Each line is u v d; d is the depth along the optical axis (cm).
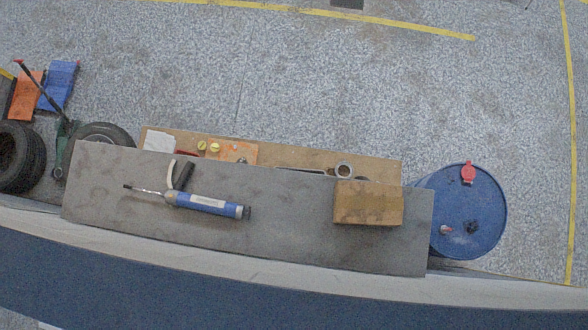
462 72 323.9
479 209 216.4
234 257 134.5
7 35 337.0
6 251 69.8
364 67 324.8
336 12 334.6
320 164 220.6
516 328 66.6
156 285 68.9
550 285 157.5
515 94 320.2
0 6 344.4
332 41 329.3
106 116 318.8
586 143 311.7
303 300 68.3
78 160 152.5
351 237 146.3
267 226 147.3
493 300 92.3
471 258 210.0
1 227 71.1
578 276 289.8
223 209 143.0
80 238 99.8
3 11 343.0
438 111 317.4
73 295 68.3
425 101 319.0
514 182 305.9
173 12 336.4
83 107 320.7
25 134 282.7
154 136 223.3
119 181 150.8
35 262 69.5
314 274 116.5
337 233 146.7
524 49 328.5
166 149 222.2
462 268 285.2
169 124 316.9
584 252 293.5
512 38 330.5
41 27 337.3
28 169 285.0
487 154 310.4
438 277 163.8
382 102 319.0
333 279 109.2
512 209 301.8
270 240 146.4
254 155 221.4
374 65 325.1
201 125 316.5
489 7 336.4
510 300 93.9
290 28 331.9
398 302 69.0
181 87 322.7
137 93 322.3
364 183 138.0
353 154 221.5
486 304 83.7
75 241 90.3
